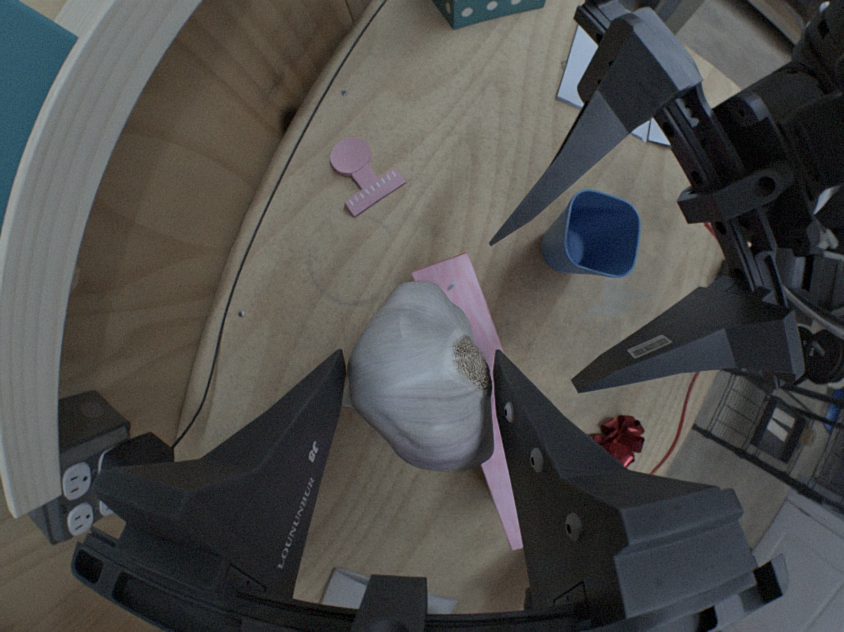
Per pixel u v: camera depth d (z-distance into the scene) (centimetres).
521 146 33.2
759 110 5.7
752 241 9.2
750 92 5.8
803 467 113.6
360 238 35.0
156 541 5.0
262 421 8.1
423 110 33.7
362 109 34.1
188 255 30.1
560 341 34.2
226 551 5.2
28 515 14.4
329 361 11.0
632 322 33.4
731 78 105.6
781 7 72.8
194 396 37.8
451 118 33.5
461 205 34.1
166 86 17.7
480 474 35.7
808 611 53.7
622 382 10.3
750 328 7.8
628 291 33.3
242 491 6.0
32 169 5.5
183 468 5.7
